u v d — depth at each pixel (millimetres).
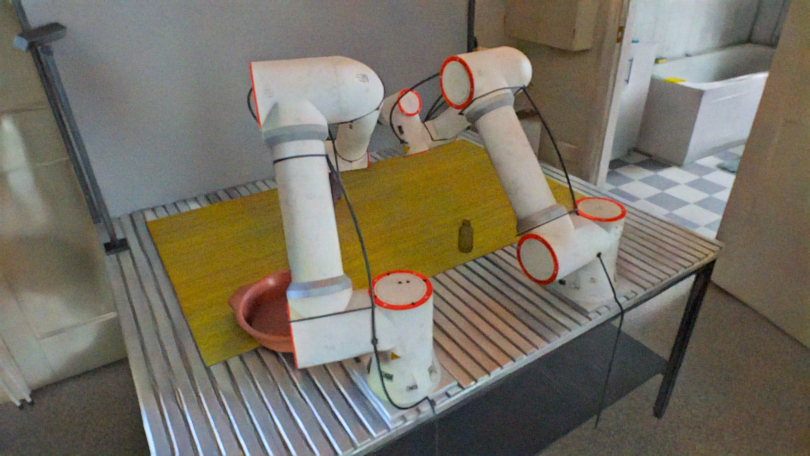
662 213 3081
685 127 3561
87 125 1503
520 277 1335
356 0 1790
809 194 1977
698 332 2186
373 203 1698
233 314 1220
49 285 1830
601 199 1221
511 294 1275
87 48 1427
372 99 937
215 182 1783
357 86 904
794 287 2088
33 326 1854
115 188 1615
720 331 2190
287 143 882
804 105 1926
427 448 1459
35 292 1816
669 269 1357
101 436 1779
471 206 1671
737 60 4484
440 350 1110
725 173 3555
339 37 1812
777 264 2152
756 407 1846
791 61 1942
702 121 3523
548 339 1135
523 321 1191
